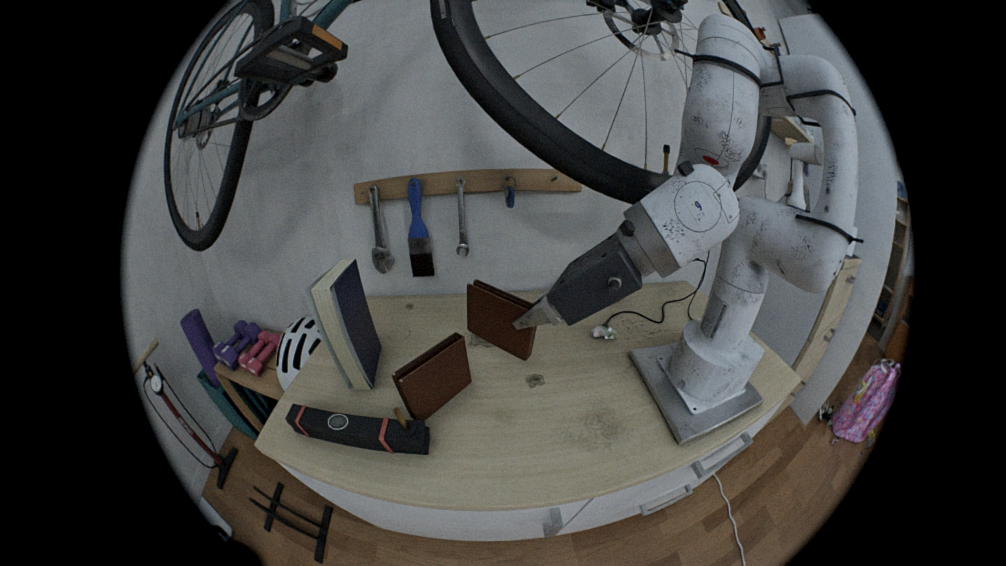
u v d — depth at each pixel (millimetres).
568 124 496
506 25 380
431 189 511
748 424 206
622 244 215
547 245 608
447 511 198
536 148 278
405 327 473
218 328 539
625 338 438
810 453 278
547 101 471
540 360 396
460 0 179
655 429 250
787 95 98
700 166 162
